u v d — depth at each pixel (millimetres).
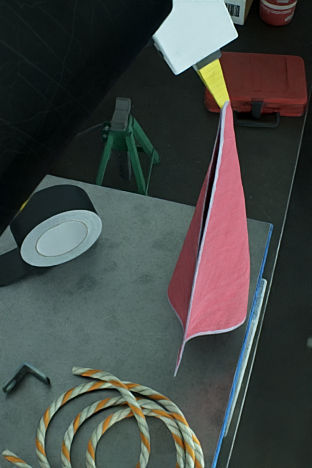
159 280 1069
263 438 1826
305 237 2146
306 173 2271
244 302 934
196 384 983
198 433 946
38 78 230
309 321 2000
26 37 223
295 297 2041
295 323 1998
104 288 1063
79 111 253
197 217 747
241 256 836
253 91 2073
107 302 1051
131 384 972
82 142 2078
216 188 681
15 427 953
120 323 1033
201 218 715
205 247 736
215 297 859
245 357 1209
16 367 999
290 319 2005
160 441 941
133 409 942
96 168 2027
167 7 259
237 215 762
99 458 929
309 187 2242
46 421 946
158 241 1104
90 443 929
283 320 2004
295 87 2077
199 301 823
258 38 2301
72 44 232
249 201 1960
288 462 1791
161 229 1116
